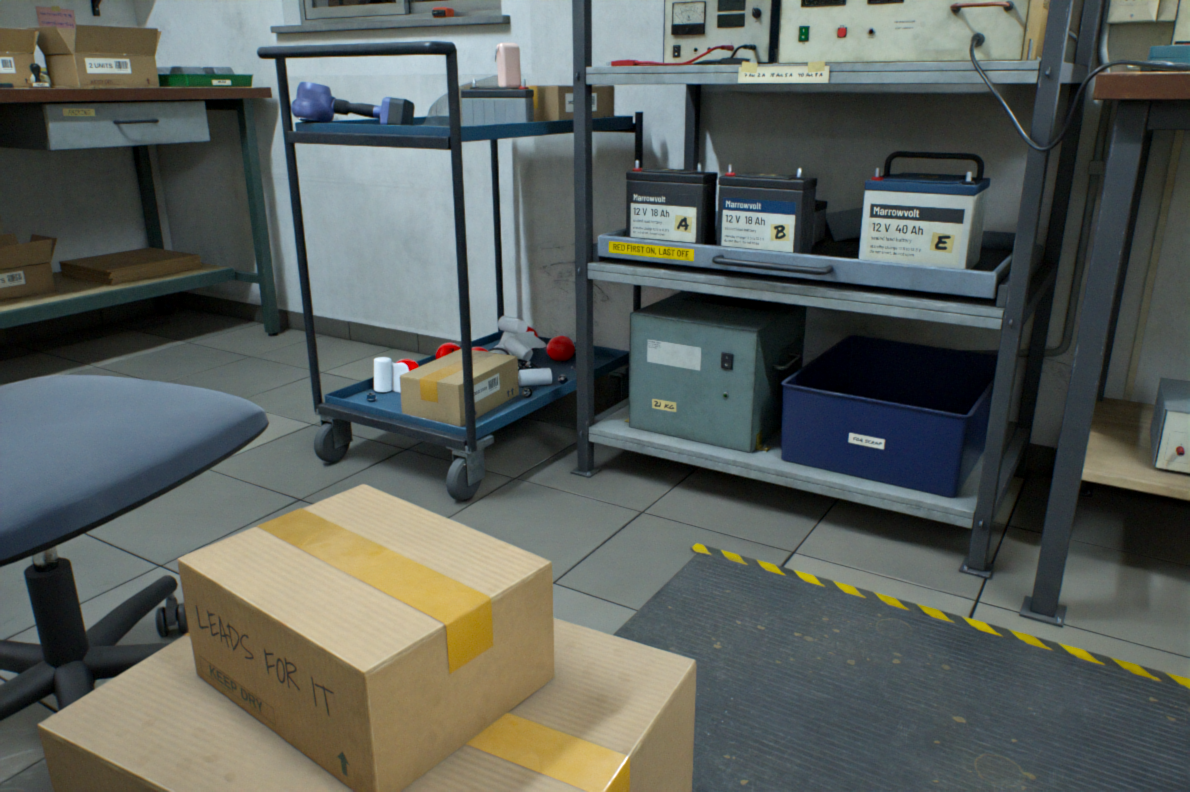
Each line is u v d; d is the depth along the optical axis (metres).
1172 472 1.584
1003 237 1.948
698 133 2.303
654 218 1.943
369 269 3.085
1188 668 1.409
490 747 0.728
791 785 1.170
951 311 1.578
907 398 2.141
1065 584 1.646
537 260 2.703
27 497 0.934
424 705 0.683
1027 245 1.484
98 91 2.552
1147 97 1.228
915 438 1.714
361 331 3.182
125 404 1.185
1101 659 1.430
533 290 2.742
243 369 2.901
